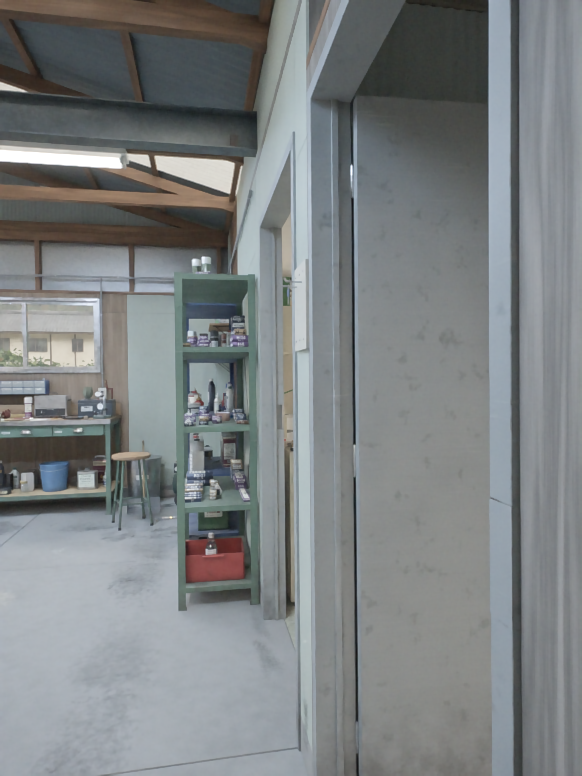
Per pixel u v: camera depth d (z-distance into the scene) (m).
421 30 1.570
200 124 2.721
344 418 1.441
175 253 5.519
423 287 1.427
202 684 2.086
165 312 5.424
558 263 0.460
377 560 1.417
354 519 1.552
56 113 2.596
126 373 5.362
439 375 1.436
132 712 1.916
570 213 0.444
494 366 0.546
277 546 2.628
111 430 5.112
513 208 0.517
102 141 2.623
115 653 2.330
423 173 1.423
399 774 1.433
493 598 0.554
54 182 5.237
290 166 1.860
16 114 2.563
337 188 1.418
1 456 5.160
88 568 3.387
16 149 3.271
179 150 2.732
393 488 1.421
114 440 5.349
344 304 1.438
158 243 5.403
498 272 0.537
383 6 1.068
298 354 1.670
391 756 1.429
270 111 2.224
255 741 1.756
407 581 1.430
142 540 3.965
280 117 1.967
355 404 1.546
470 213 1.444
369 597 1.415
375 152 1.403
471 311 1.447
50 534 4.150
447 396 1.440
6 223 5.162
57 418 4.680
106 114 2.638
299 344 1.584
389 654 1.425
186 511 2.749
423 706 1.441
